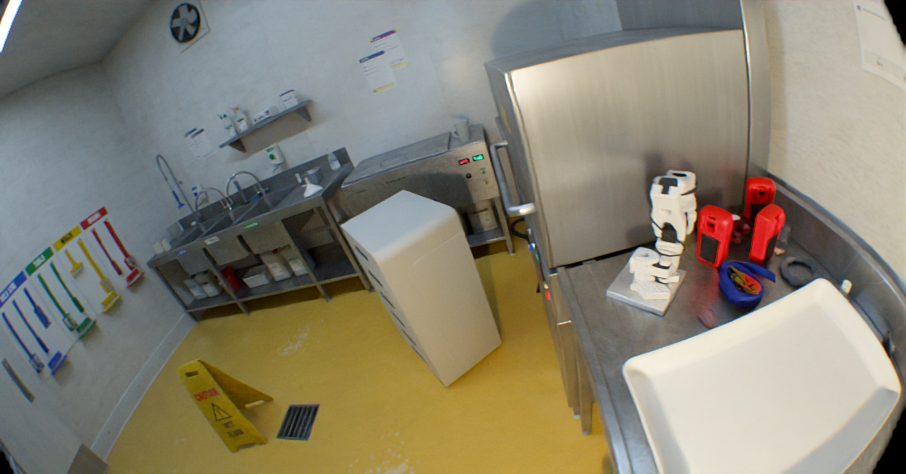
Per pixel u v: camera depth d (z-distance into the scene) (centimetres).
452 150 206.0
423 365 178.2
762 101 54.0
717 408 37.0
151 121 258.2
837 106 34.9
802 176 52.7
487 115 249.2
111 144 240.2
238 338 257.9
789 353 36.3
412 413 152.1
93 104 215.5
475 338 156.2
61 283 166.3
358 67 235.0
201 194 289.5
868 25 15.8
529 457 115.0
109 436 163.1
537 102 61.5
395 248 122.4
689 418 38.2
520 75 59.1
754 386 36.1
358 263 246.9
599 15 145.3
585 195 70.6
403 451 134.2
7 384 73.3
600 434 112.2
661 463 32.1
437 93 242.9
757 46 48.0
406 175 214.4
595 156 66.0
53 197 169.0
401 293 127.5
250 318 281.7
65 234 178.6
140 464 144.4
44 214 157.9
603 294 68.2
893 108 17.4
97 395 170.3
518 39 218.6
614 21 132.1
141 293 253.3
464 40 221.8
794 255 49.8
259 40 223.5
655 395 44.3
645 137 62.8
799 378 31.8
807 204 48.8
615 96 59.3
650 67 55.4
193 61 230.0
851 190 36.3
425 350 142.0
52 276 158.1
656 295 58.4
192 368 139.6
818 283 39.2
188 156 277.2
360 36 223.0
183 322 294.4
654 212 53.8
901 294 18.4
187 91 243.9
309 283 257.1
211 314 315.0
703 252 62.3
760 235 51.2
